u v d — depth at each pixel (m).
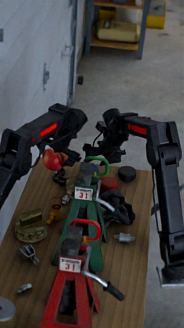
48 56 3.000
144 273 1.661
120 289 1.599
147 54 5.027
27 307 1.517
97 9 5.226
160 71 4.710
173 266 1.587
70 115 1.725
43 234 1.751
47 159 1.935
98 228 1.365
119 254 1.726
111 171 2.124
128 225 1.851
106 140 1.852
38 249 1.720
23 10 2.269
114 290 1.315
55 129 1.693
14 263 1.660
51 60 3.114
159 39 5.390
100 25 5.009
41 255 1.698
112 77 4.534
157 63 4.859
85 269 1.305
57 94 3.492
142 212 1.917
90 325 1.396
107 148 1.859
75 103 4.084
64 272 1.347
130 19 5.307
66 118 1.720
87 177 1.537
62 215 1.873
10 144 1.609
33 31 2.522
